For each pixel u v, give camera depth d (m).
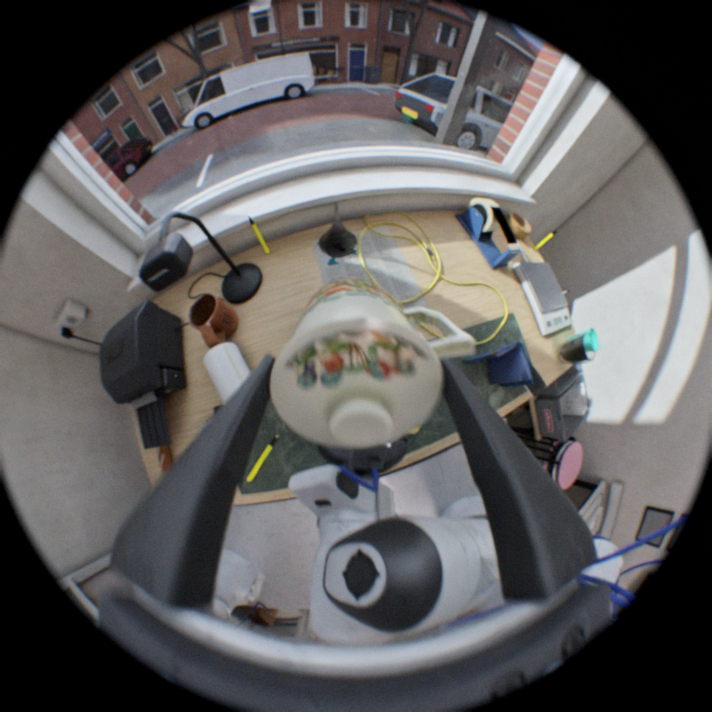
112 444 0.416
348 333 0.071
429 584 0.057
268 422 0.371
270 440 0.364
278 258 0.439
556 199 0.405
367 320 0.070
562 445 0.739
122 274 0.282
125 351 0.235
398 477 0.375
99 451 0.334
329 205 0.418
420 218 0.476
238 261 0.437
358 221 0.465
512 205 0.484
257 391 0.074
